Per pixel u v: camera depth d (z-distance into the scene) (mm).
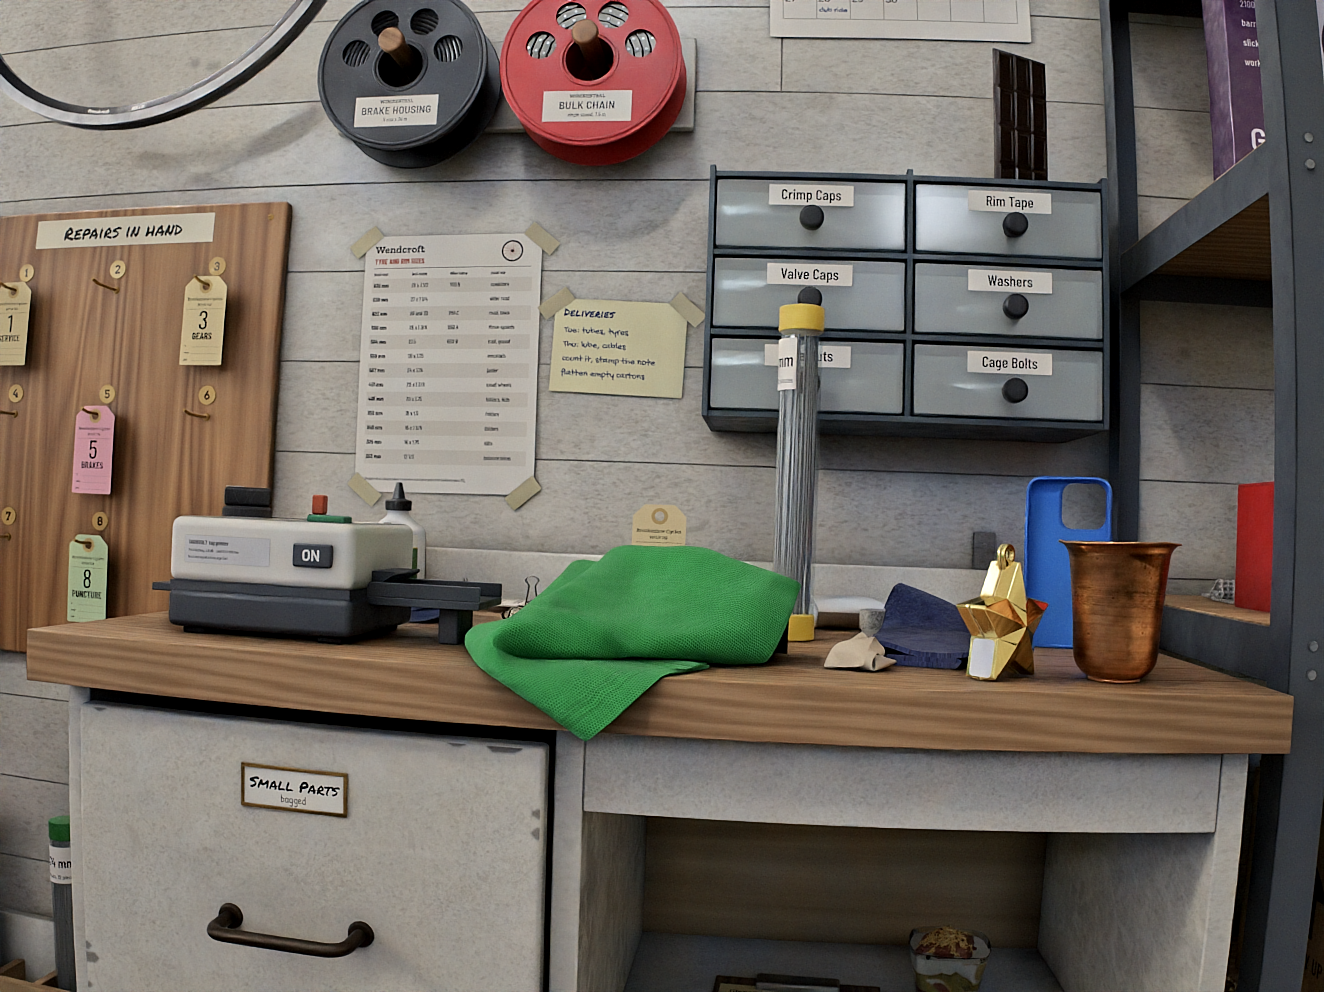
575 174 1173
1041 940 1049
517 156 1181
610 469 1157
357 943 670
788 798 681
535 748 682
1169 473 1096
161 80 1232
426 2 1094
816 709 648
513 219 1179
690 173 1160
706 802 687
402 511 1102
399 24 1096
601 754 695
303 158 1207
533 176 1178
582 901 705
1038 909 1063
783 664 742
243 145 1216
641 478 1153
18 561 1208
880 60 1145
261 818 698
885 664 717
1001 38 1129
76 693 735
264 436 1179
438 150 1150
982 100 1131
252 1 1224
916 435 1095
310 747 696
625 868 939
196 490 1185
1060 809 663
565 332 1165
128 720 711
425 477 1175
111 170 1234
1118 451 1052
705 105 1161
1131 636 663
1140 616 663
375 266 1190
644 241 1163
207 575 745
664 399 1154
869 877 1082
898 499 1125
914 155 1136
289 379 1199
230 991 696
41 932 1191
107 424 1177
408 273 1186
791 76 1154
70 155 1242
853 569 1106
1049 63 1125
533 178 1178
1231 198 775
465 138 1147
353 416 1189
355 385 1190
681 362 1151
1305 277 669
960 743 638
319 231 1202
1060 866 1007
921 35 1138
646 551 791
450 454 1173
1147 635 664
